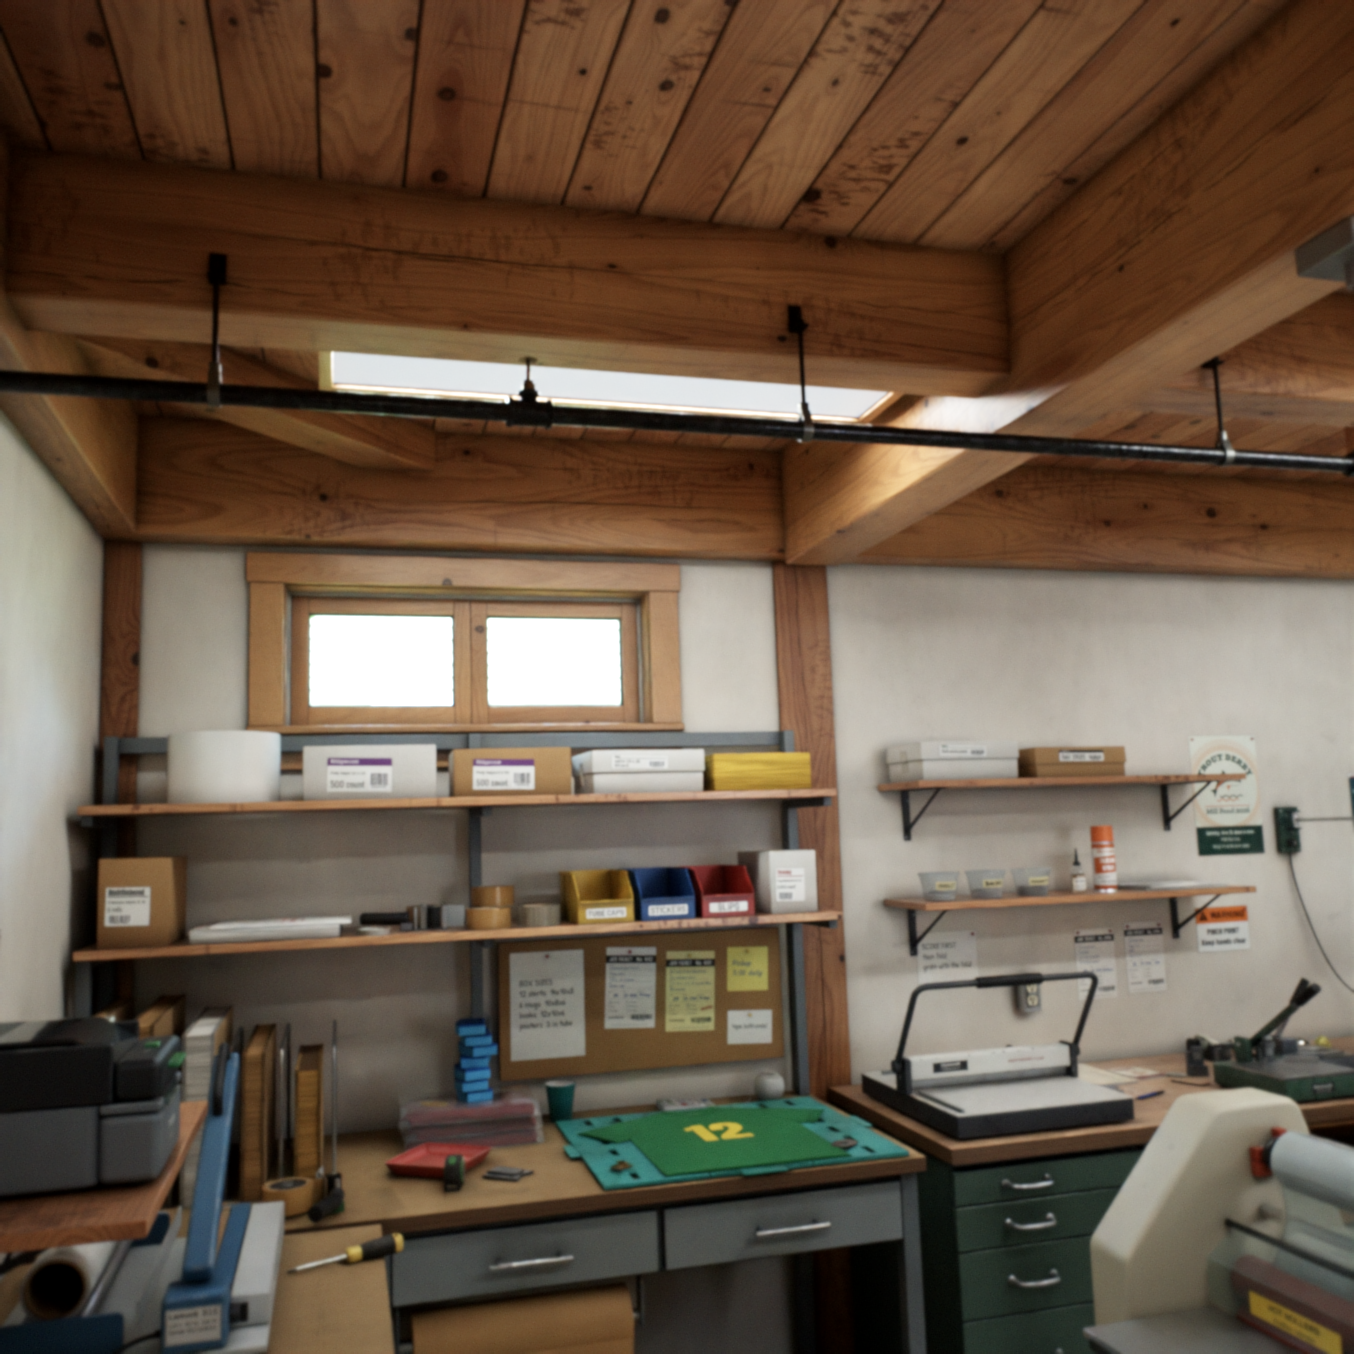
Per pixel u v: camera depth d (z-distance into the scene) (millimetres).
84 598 2853
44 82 1718
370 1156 2822
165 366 2507
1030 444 2254
